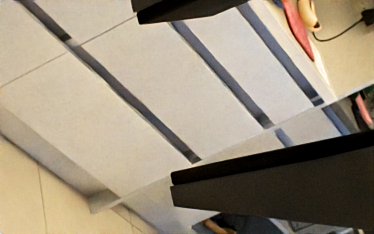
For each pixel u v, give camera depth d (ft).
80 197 11.476
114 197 11.457
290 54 9.926
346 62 10.824
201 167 0.484
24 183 10.414
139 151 10.771
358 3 11.066
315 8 11.341
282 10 9.990
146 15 0.503
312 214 0.420
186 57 9.725
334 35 11.055
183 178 0.497
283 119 10.819
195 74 9.950
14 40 9.090
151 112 10.547
